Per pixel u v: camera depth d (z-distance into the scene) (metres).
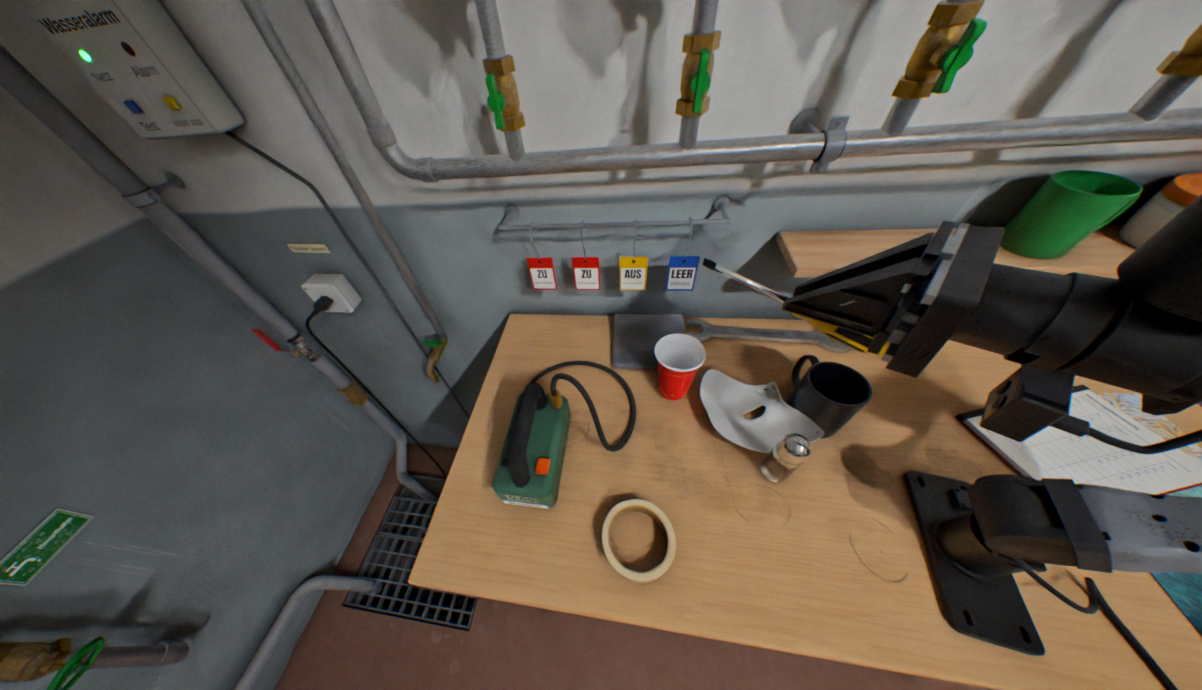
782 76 0.427
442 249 0.710
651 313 0.761
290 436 1.093
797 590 0.409
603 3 0.399
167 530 0.808
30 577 0.621
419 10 0.428
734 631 0.391
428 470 1.501
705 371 0.637
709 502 0.485
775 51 0.410
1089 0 0.347
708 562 0.438
